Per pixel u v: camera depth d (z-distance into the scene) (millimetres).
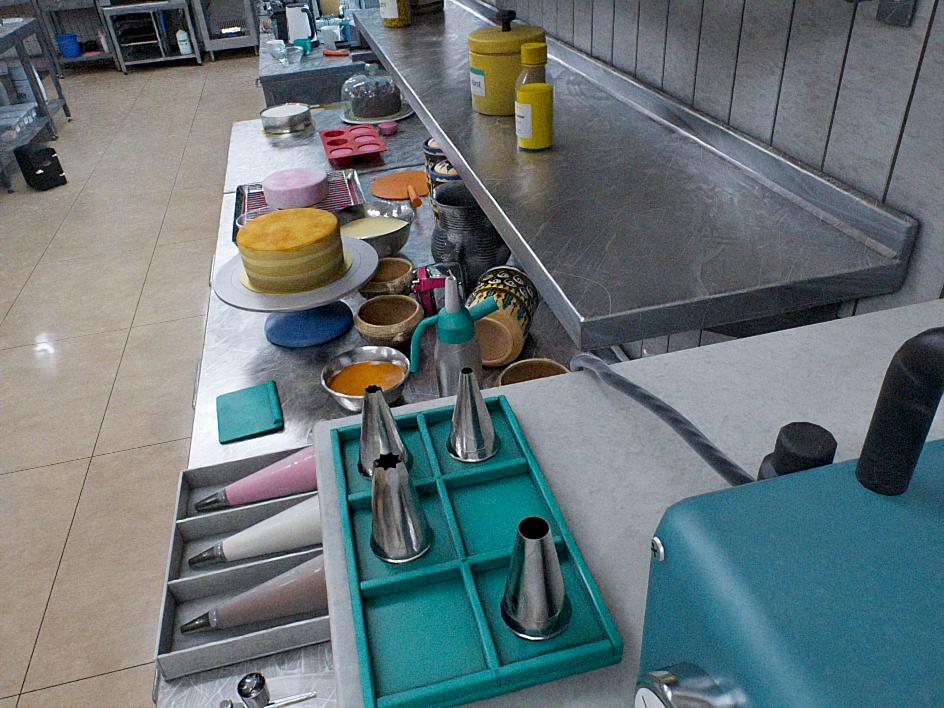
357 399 1087
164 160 5304
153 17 7838
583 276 564
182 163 5214
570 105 966
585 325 514
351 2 5431
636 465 336
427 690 237
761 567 160
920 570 156
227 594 859
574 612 266
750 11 691
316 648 795
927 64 508
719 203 662
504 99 934
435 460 331
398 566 290
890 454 169
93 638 1892
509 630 262
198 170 5055
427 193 1900
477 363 1048
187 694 760
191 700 754
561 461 341
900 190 553
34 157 4804
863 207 575
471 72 949
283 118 2450
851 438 340
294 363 1275
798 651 143
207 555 886
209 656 770
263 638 775
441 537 301
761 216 632
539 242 621
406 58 1293
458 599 275
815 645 144
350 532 298
